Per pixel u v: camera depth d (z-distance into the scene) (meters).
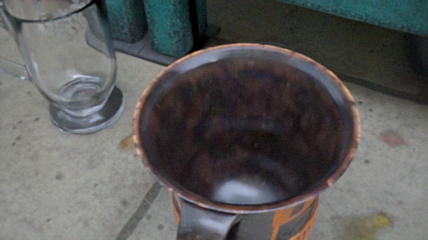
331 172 0.262
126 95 0.494
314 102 0.318
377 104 0.470
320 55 0.523
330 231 0.380
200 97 0.338
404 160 0.424
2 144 0.456
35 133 0.463
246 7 0.589
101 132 0.461
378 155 0.428
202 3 0.518
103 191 0.415
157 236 0.383
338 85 0.304
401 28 0.364
